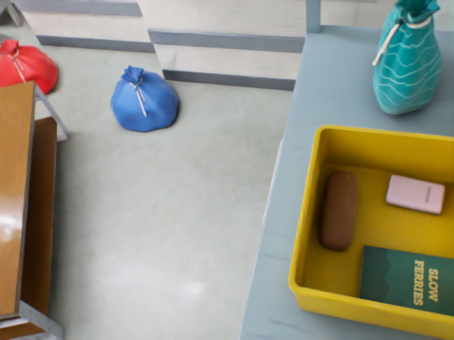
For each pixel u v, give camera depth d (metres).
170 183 2.558
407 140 0.856
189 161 2.613
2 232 2.032
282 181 0.978
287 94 2.749
